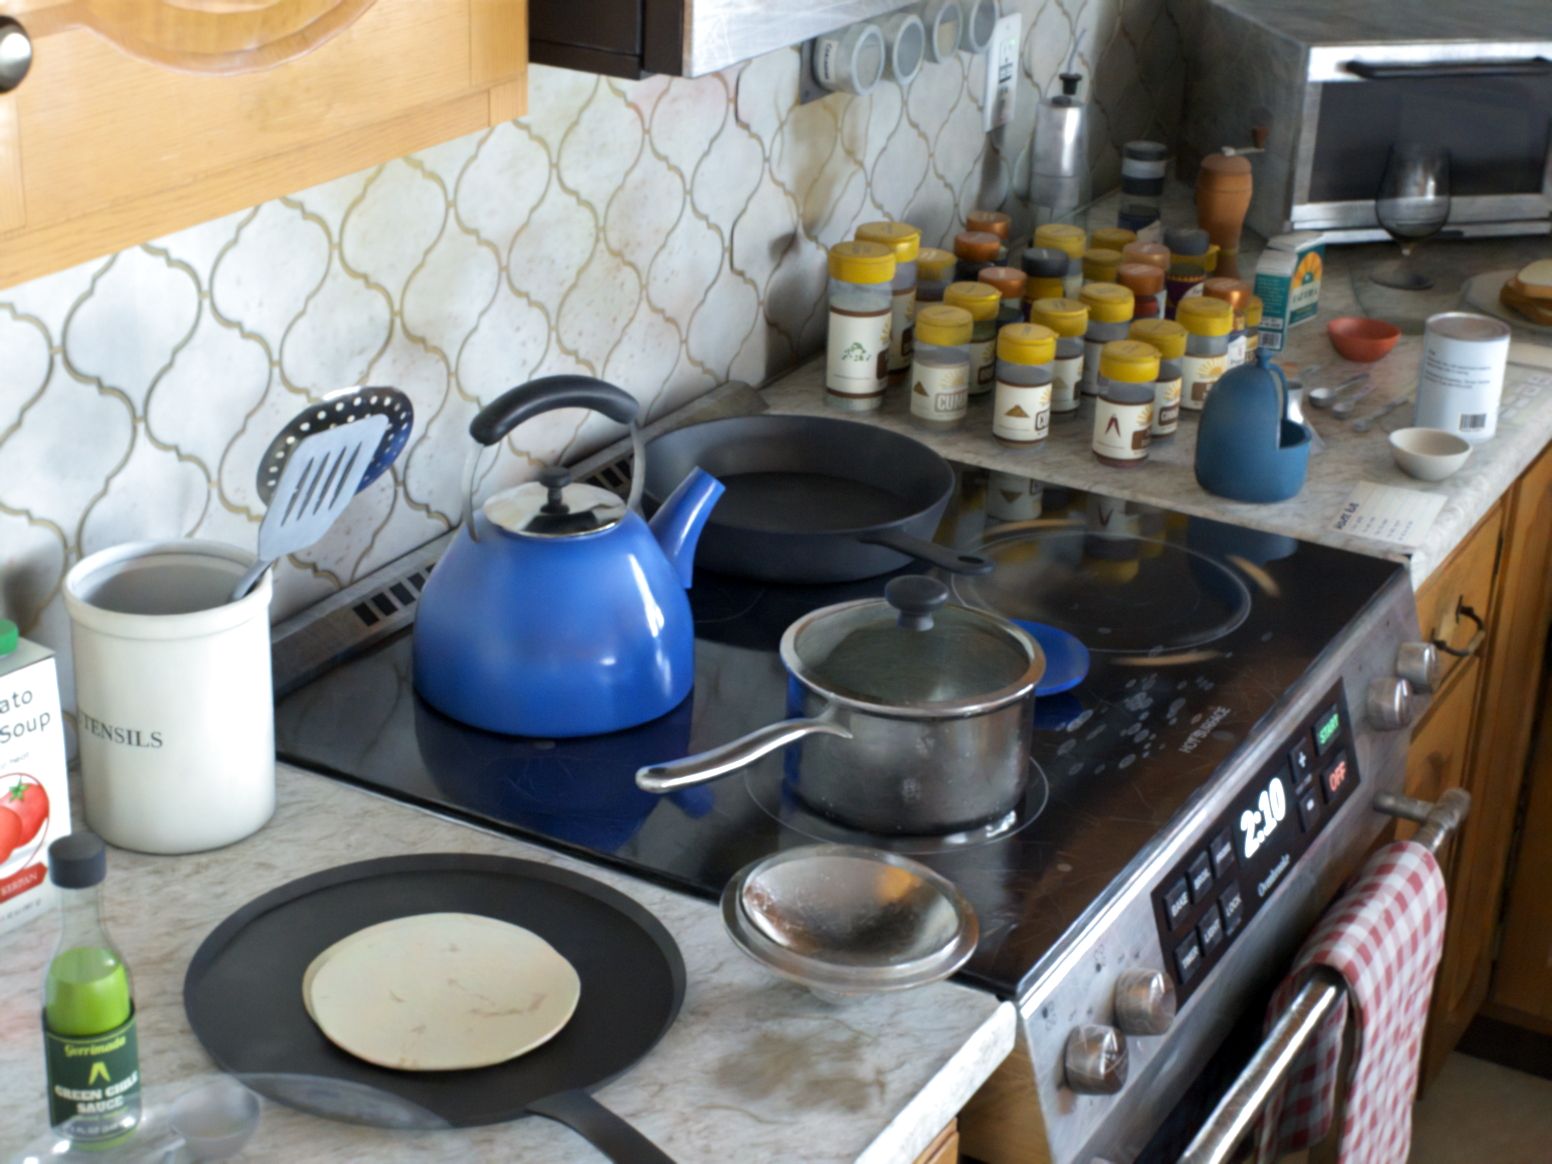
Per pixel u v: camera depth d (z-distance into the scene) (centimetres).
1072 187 274.1
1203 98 302.4
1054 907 161.3
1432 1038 277.2
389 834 166.4
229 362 177.7
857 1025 148.6
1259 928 188.7
